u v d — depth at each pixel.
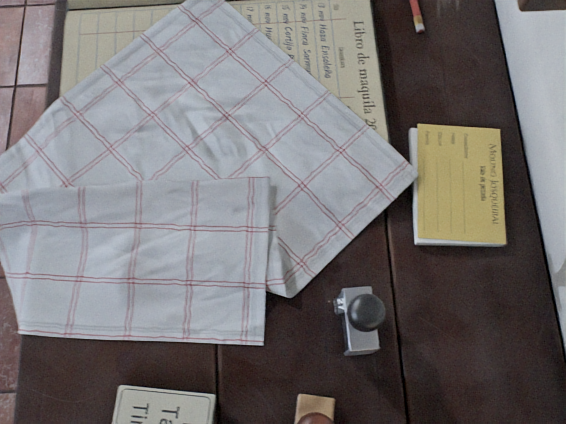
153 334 0.473
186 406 0.440
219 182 0.493
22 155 0.523
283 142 0.512
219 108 0.524
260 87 0.530
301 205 0.498
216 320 0.476
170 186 0.493
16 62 1.472
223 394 0.458
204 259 0.479
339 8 0.558
